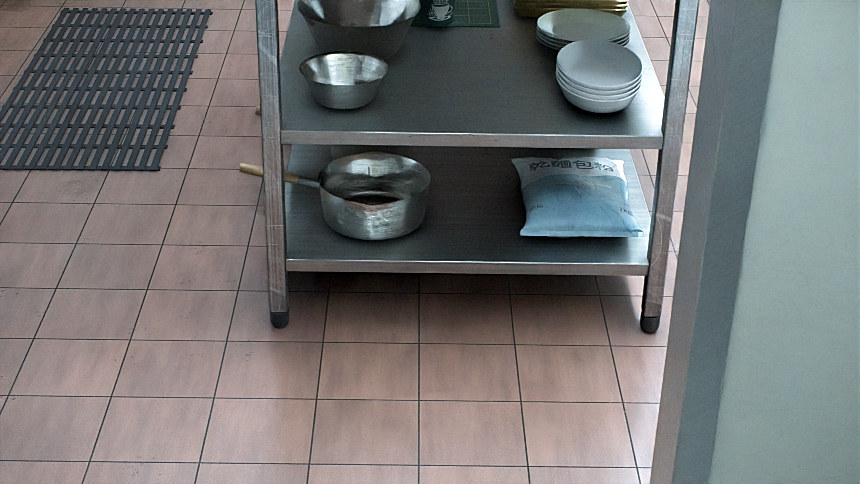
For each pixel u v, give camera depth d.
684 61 2.577
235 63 4.150
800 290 1.484
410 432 2.572
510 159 3.217
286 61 2.957
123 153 3.571
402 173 3.005
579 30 3.055
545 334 2.874
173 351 2.792
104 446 2.517
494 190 3.076
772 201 1.430
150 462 2.479
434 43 3.067
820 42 1.343
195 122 3.771
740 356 1.527
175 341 2.824
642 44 3.086
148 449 2.512
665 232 2.760
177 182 3.452
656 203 2.730
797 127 1.388
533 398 2.674
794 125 1.387
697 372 1.528
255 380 2.709
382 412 2.625
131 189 3.414
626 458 2.516
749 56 1.341
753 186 1.421
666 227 2.755
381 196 3.033
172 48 4.223
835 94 1.370
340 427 2.581
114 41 4.265
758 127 1.379
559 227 2.844
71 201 3.352
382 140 2.659
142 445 2.522
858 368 1.536
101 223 3.258
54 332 2.845
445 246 2.849
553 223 2.842
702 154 1.460
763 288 1.483
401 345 2.827
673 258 3.165
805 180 1.418
